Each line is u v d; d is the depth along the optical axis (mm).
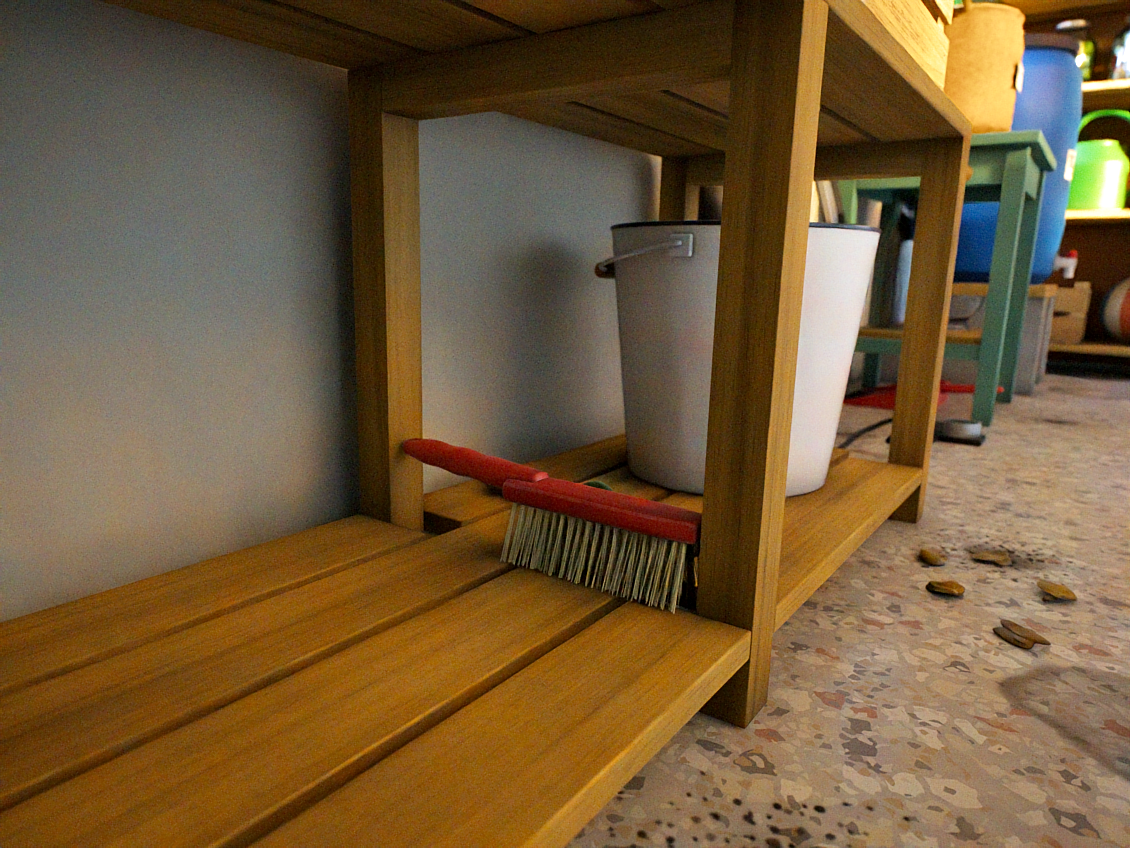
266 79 590
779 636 626
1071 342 2385
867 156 889
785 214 431
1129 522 949
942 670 578
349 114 620
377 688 404
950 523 927
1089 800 437
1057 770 463
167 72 530
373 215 622
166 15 488
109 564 545
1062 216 2003
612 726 376
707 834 403
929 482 1112
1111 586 747
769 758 467
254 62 580
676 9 449
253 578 541
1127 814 426
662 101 697
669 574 508
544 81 509
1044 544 861
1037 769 463
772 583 501
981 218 1975
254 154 591
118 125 510
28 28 462
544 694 402
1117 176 2280
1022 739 493
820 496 777
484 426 859
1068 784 450
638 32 465
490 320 843
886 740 489
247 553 587
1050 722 512
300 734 363
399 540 623
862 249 720
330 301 667
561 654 445
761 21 422
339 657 435
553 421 968
